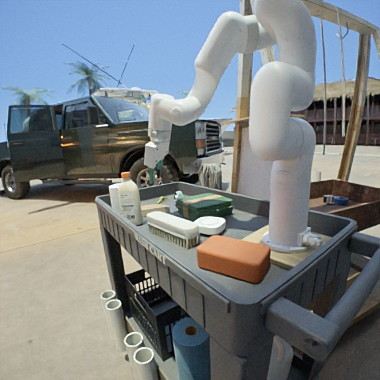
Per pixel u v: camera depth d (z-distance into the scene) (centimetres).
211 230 65.1
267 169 95.0
